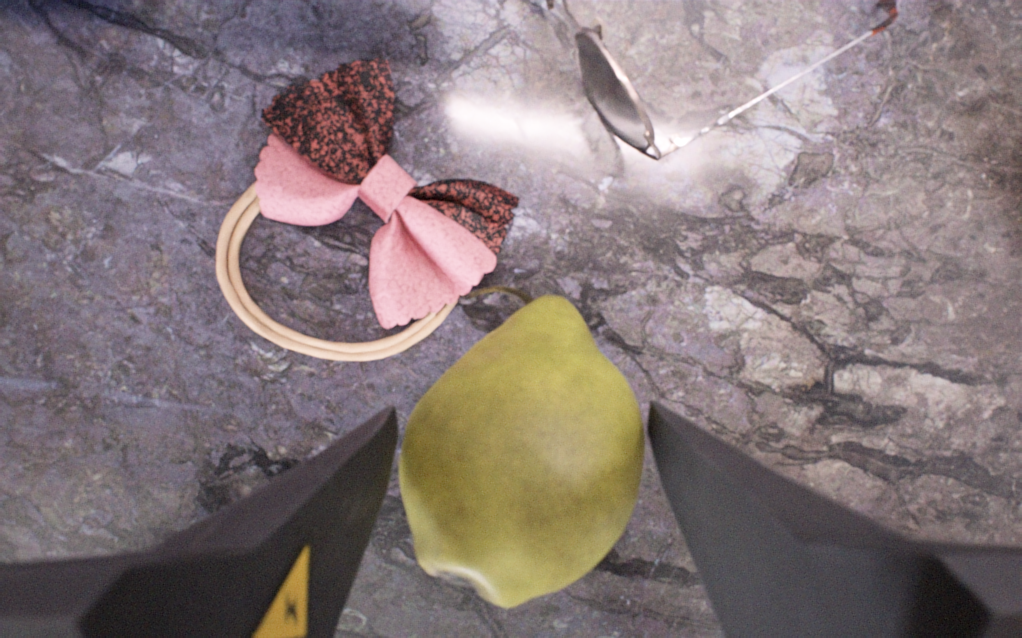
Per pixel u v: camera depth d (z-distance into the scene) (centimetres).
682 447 10.0
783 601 7.1
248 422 20.7
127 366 20.5
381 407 20.7
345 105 18.5
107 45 19.2
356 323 20.3
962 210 19.8
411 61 19.2
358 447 9.9
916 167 19.6
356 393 20.6
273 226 19.9
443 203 18.9
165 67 19.3
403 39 19.2
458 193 18.4
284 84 19.3
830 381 20.5
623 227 19.9
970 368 20.5
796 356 20.4
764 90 19.3
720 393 20.6
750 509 7.8
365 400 20.6
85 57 19.2
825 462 20.9
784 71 19.3
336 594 9.1
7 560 21.4
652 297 20.2
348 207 19.0
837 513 7.2
